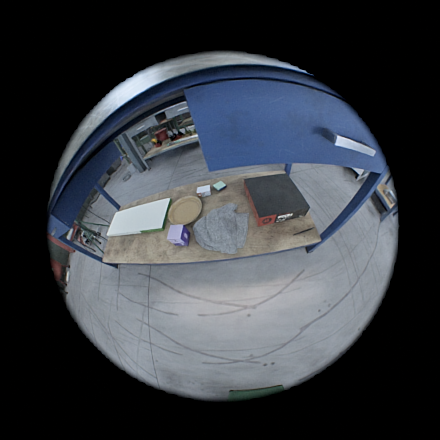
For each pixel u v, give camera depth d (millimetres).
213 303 654
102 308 660
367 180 188
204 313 626
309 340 400
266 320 547
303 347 385
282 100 80
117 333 533
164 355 465
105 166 449
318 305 507
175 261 623
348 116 64
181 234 591
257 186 683
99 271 892
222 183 844
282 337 465
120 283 794
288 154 149
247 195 745
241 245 597
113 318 612
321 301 514
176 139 1577
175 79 56
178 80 58
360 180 919
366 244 571
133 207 899
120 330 554
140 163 1629
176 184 1311
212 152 148
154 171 1658
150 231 753
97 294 744
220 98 85
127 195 1493
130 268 860
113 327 562
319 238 540
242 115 104
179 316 628
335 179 985
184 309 652
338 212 786
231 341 509
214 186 841
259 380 311
